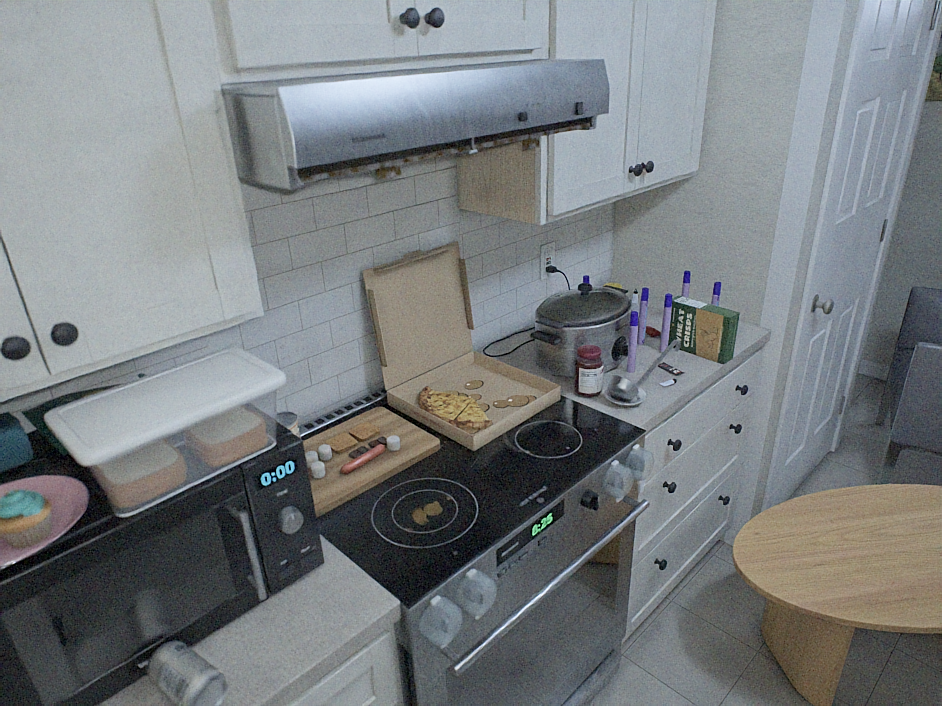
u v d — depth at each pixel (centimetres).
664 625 219.0
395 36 116.0
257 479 105.3
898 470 289.4
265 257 144.9
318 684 107.5
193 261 102.7
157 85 92.0
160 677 96.5
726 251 214.0
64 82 84.2
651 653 209.4
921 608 168.4
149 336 100.4
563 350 180.2
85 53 84.9
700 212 215.9
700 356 194.7
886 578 177.9
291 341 155.9
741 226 207.7
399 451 153.0
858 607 169.5
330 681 108.8
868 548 188.3
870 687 195.7
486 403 174.4
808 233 198.5
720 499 223.7
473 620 129.9
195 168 98.1
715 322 187.2
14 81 80.5
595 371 171.5
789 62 182.5
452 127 109.7
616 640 187.3
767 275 206.9
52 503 95.2
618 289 199.2
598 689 191.0
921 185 320.7
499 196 169.8
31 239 85.9
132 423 91.1
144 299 99.0
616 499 153.7
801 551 188.3
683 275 228.1
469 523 132.1
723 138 202.5
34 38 80.7
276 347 153.5
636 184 185.0
